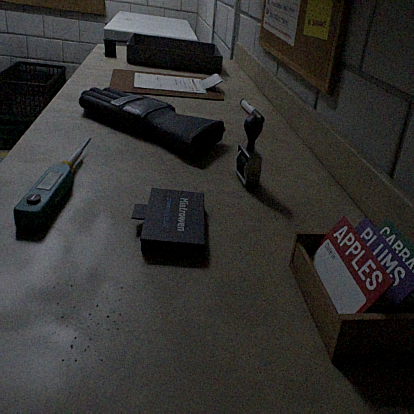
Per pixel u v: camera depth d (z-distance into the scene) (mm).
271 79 1052
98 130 712
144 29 2361
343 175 640
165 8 3205
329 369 327
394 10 546
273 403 293
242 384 303
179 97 976
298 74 904
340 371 327
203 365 313
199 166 639
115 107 730
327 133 703
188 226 449
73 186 527
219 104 973
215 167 644
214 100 998
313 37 785
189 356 318
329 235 415
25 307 338
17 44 3126
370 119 599
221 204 541
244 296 388
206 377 304
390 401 308
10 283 360
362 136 620
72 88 914
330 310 339
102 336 323
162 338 330
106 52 1270
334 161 673
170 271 405
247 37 1430
